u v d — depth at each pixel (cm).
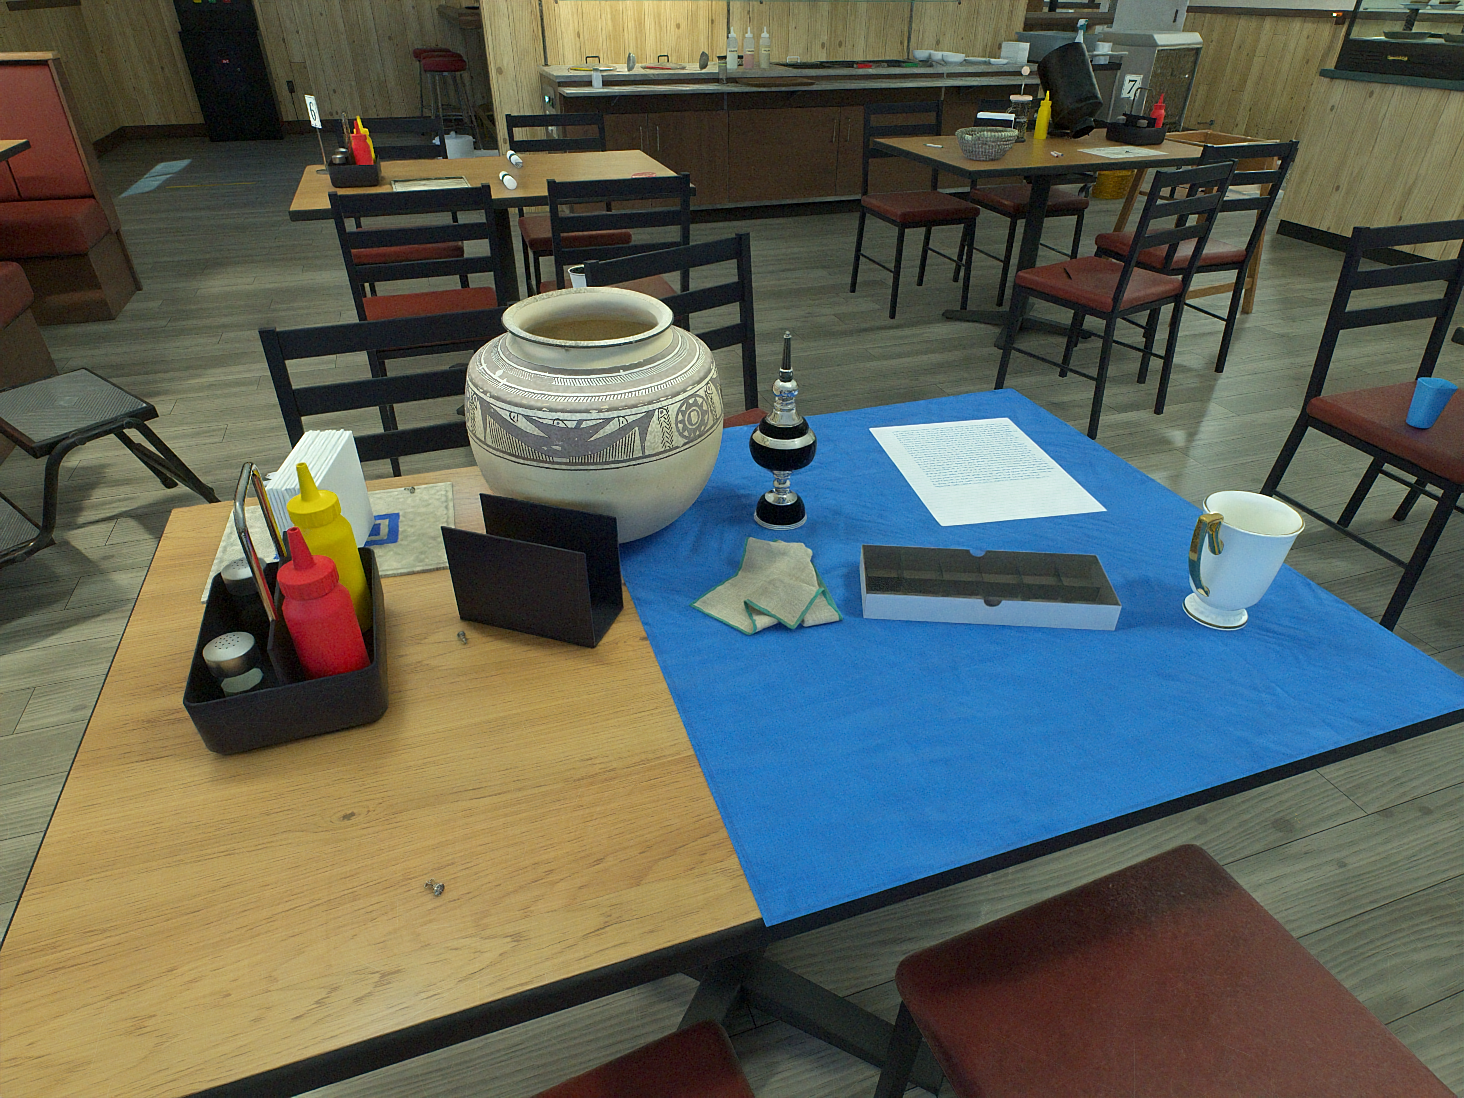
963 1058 79.4
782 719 75.8
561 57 540.7
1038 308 415.5
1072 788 69.5
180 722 75.1
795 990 127.0
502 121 548.8
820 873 62.7
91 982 55.6
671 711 76.7
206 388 326.8
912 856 64.0
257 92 814.0
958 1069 79.2
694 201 540.7
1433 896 147.4
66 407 212.6
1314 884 149.2
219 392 323.7
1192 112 861.5
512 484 87.7
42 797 163.0
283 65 841.7
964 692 78.9
